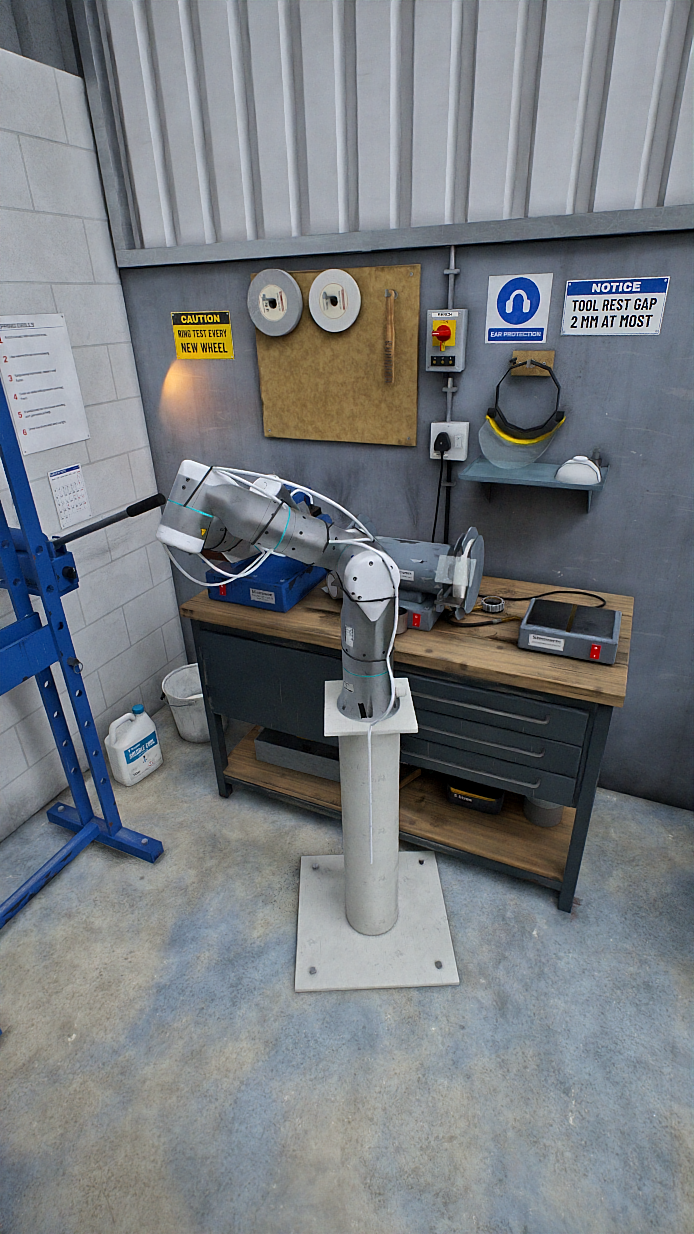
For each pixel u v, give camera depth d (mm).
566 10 1498
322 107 1804
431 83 1671
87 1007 1691
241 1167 1367
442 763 1788
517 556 2115
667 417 1751
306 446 2273
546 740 1649
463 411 1981
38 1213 1308
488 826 2043
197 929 1892
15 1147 1412
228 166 1988
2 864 2137
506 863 1924
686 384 1699
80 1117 1461
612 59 1503
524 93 1627
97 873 2091
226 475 1290
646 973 1728
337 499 2314
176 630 2943
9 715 2167
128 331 2368
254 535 1298
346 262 1935
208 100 1927
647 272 1628
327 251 1916
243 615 1938
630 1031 1594
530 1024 1616
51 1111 1474
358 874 1729
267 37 1786
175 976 1761
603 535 1965
